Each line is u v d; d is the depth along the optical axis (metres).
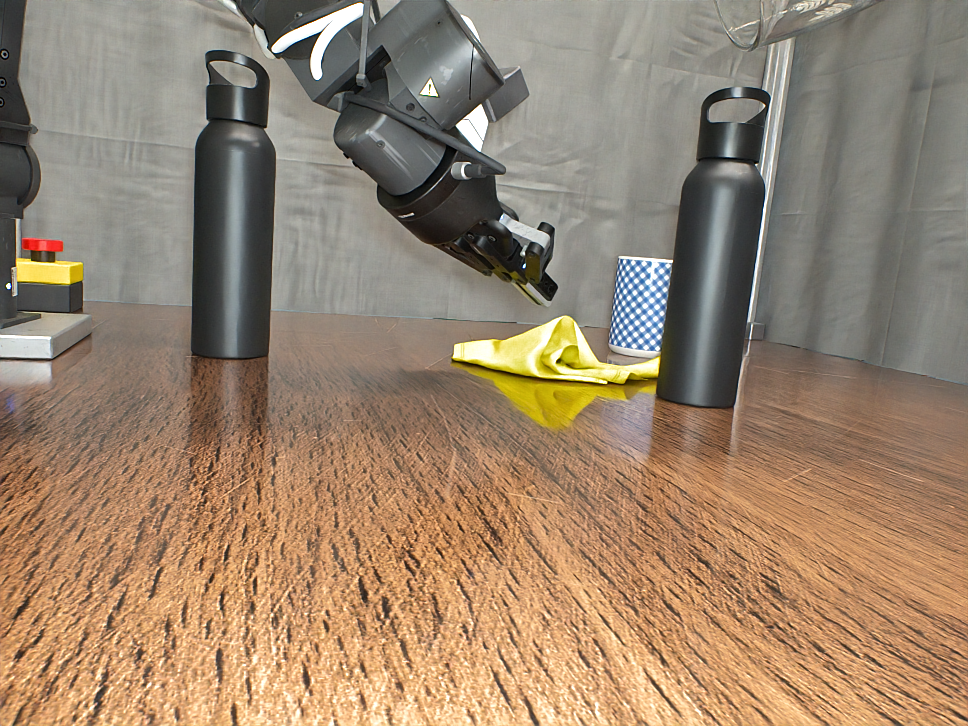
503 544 0.284
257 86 0.601
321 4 0.449
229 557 0.253
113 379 0.510
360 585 0.241
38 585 0.223
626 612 0.238
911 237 0.959
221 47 0.958
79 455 0.345
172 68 0.934
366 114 0.459
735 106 1.196
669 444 0.464
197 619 0.212
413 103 0.451
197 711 0.172
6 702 0.169
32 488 0.299
